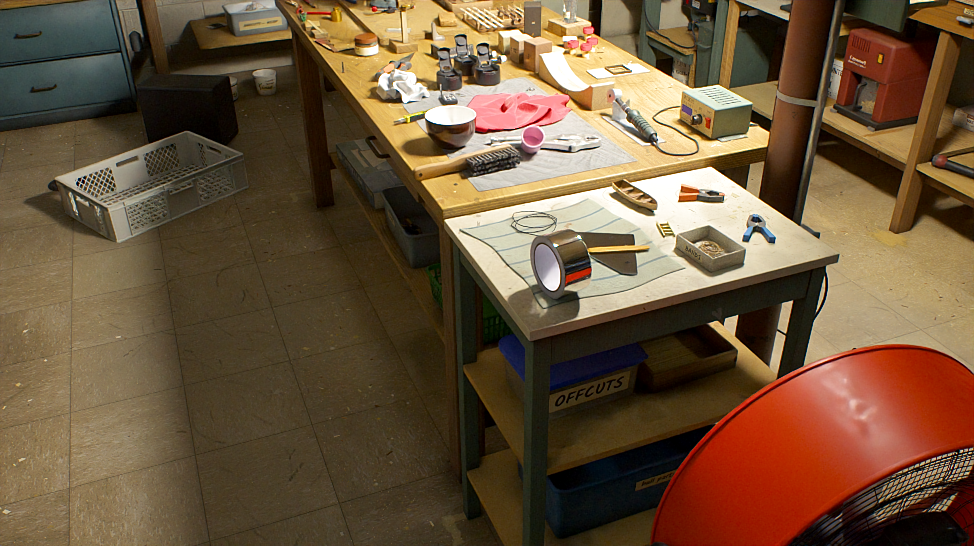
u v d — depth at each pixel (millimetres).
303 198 3440
